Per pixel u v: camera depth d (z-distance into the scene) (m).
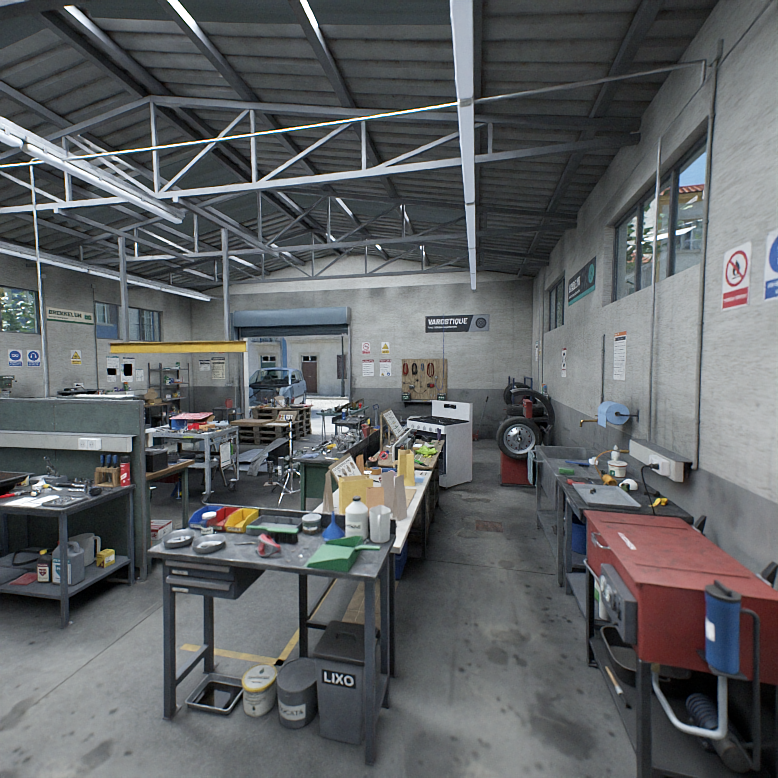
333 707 1.917
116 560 3.254
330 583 2.849
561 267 6.005
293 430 9.289
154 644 2.601
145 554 3.351
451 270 7.444
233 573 1.943
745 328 1.902
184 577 1.996
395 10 2.684
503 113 3.575
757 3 1.906
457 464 5.812
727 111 2.085
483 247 7.550
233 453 5.670
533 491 5.577
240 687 2.245
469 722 2.025
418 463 3.919
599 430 4.082
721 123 2.131
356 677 1.874
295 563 1.828
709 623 1.519
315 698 2.046
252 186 3.941
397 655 2.470
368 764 1.820
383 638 2.094
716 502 2.121
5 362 6.870
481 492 5.532
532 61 2.946
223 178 6.012
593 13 2.503
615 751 1.894
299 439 9.498
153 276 8.941
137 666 2.421
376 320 9.902
